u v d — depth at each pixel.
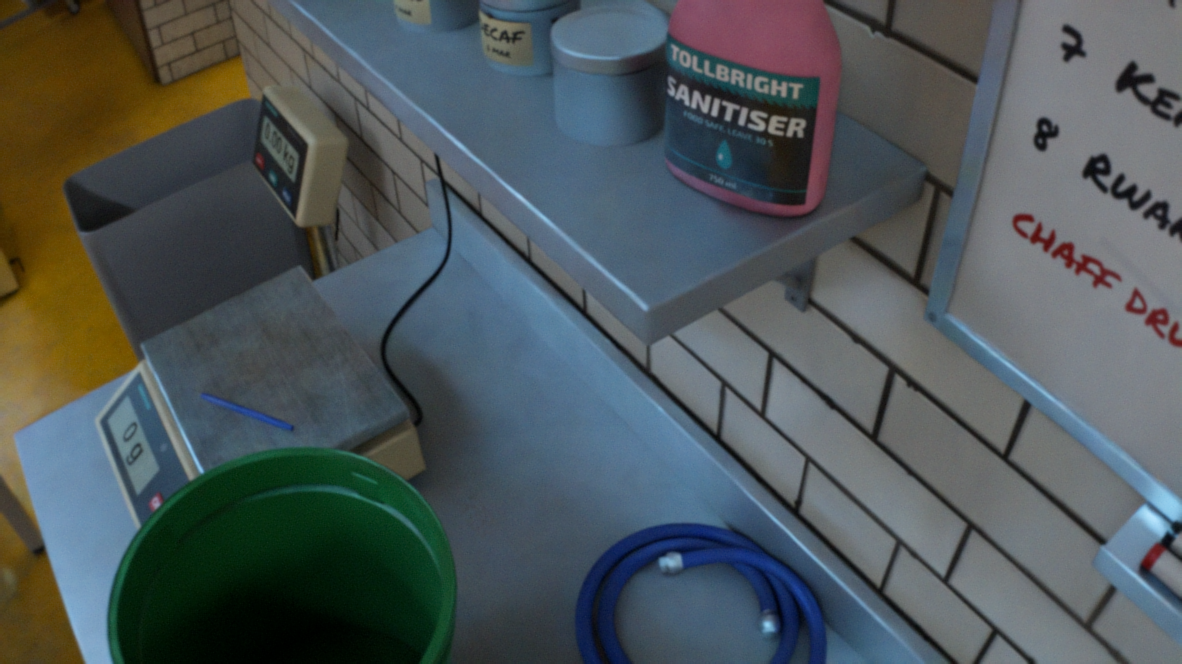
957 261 0.635
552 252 0.607
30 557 2.057
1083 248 0.544
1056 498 0.669
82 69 3.804
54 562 1.017
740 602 0.999
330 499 0.856
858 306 0.771
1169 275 0.497
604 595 0.989
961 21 0.559
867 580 0.934
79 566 1.015
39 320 2.647
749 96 0.541
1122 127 0.483
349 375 1.068
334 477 0.838
